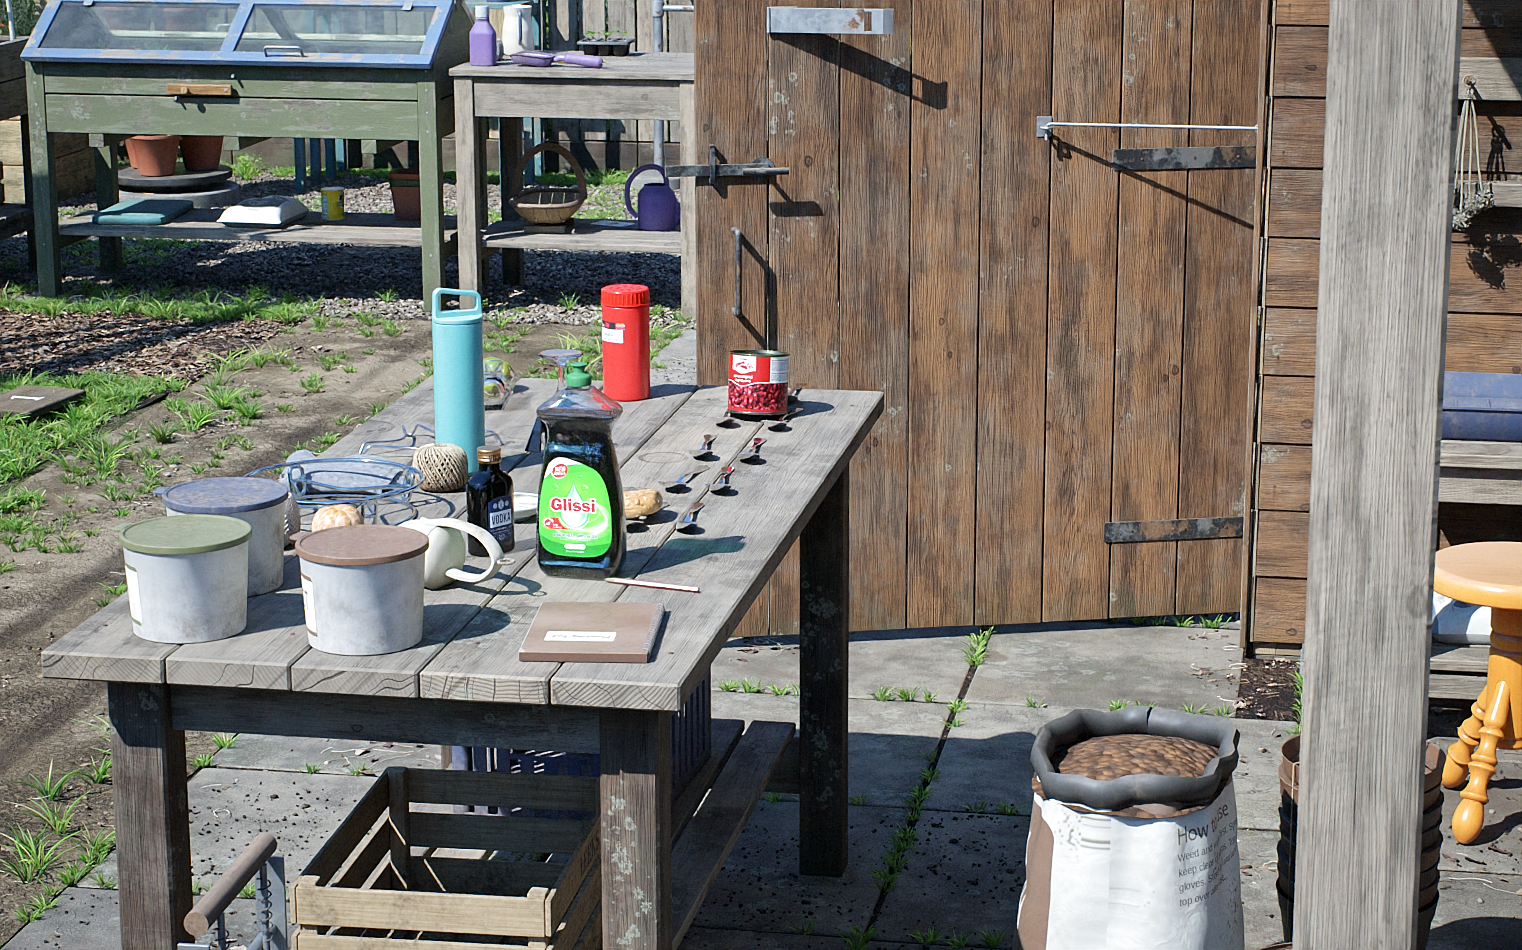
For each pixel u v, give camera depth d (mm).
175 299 9986
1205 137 6197
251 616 3730
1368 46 2000
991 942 4745
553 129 12784
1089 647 6286
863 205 6108
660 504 4164
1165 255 6239
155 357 9228
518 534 4108
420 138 9748
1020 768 5553
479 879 4273
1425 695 2094
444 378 4385
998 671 6123
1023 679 6071
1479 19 5862
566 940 3873
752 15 5985
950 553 6306
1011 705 5923
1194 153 6197
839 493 4883
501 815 4557
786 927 4821
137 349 9347
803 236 6102
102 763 5509
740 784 4755
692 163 9611
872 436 6221
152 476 7730
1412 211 2020
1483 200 5844
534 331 9608
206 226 10119
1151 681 6059
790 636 6365
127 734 3689
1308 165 5980
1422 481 2059
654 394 4966
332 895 3813
